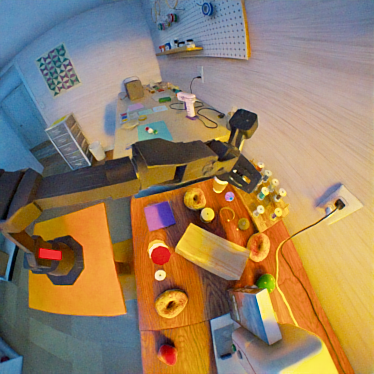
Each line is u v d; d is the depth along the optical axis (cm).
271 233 23.9
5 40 58.0
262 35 14.3
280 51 12.1
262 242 22.5
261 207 28.4
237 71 34.9
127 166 15.4
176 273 29.6
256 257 20.5
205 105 67.5
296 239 16.0
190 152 15.8
